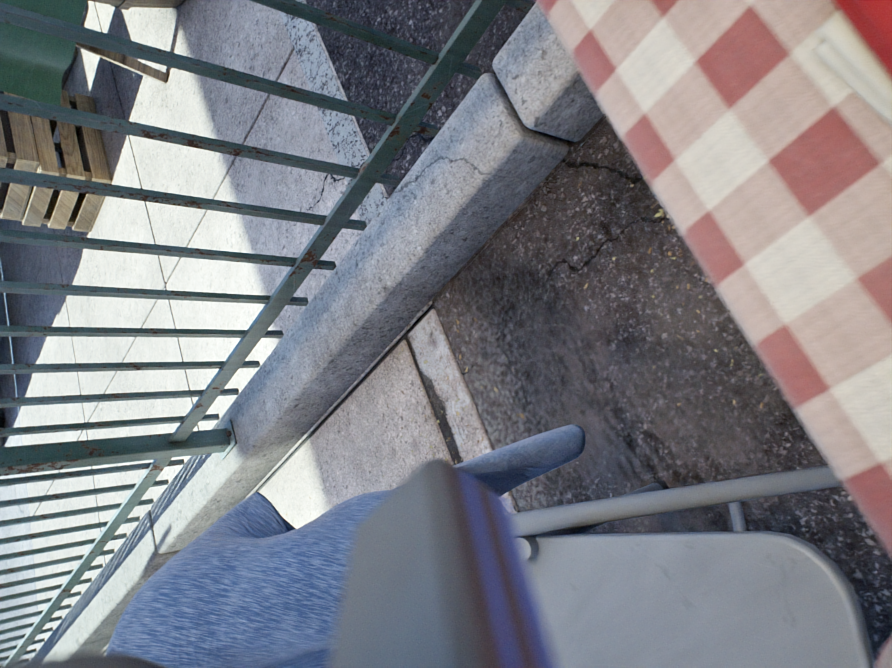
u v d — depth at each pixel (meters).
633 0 0.297
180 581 0.603
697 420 1.082
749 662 0.550
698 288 1.086
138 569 2.412
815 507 0.958
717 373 1.060
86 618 2.778
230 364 1.623
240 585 0.601
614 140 1.206
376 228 1.481
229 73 0.989
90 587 2.762
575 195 1.264
